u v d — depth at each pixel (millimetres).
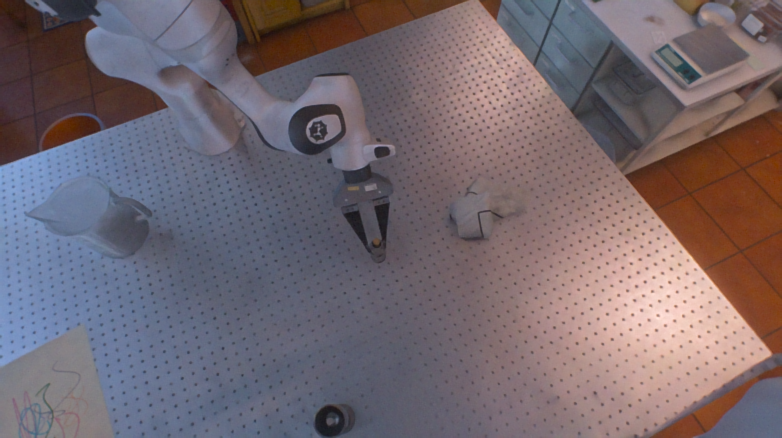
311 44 2522
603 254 990
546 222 1031
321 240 1033
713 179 2027
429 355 907
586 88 1913
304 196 1088
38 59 2557
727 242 1888
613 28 1636
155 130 1200
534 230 1023
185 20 548
